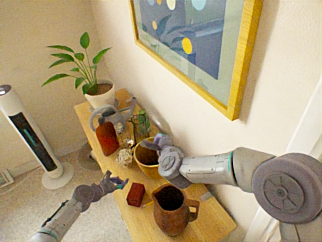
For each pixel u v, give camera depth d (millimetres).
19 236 1612
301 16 358
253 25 424
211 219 831
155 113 1206
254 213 710
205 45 579
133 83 1357
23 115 1463
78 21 1573
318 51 355
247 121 570
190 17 589
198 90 673
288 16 376
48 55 1598
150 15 785
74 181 1925
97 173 1972
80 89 1871
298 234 287
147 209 876
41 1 1404
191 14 580
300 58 385
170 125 1074
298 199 273
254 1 392
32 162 2020
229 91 566
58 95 1802
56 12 1476
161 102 1062
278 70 432
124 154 1048
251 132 573
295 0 356
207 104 708
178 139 1052
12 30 1412
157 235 801
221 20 495
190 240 782
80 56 1285
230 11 463
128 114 1194
